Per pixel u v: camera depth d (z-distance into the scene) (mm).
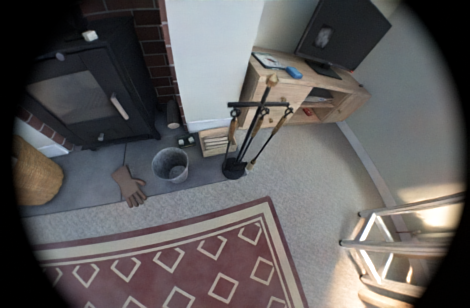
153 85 748
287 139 1021
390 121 844
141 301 381
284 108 784
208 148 757
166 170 640
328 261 629
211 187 710
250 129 422
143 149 701
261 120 342
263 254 592
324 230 720
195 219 608
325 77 746
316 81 658
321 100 914
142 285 415
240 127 880
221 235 598
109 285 374
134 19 413
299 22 642
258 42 723
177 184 656
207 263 524
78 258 379
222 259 546
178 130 817
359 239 595
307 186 850
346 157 1102
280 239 644
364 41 611
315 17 469
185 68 464
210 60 467
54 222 407
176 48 386
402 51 621
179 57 418
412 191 736
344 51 672
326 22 494
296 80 594
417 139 677
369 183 1018
